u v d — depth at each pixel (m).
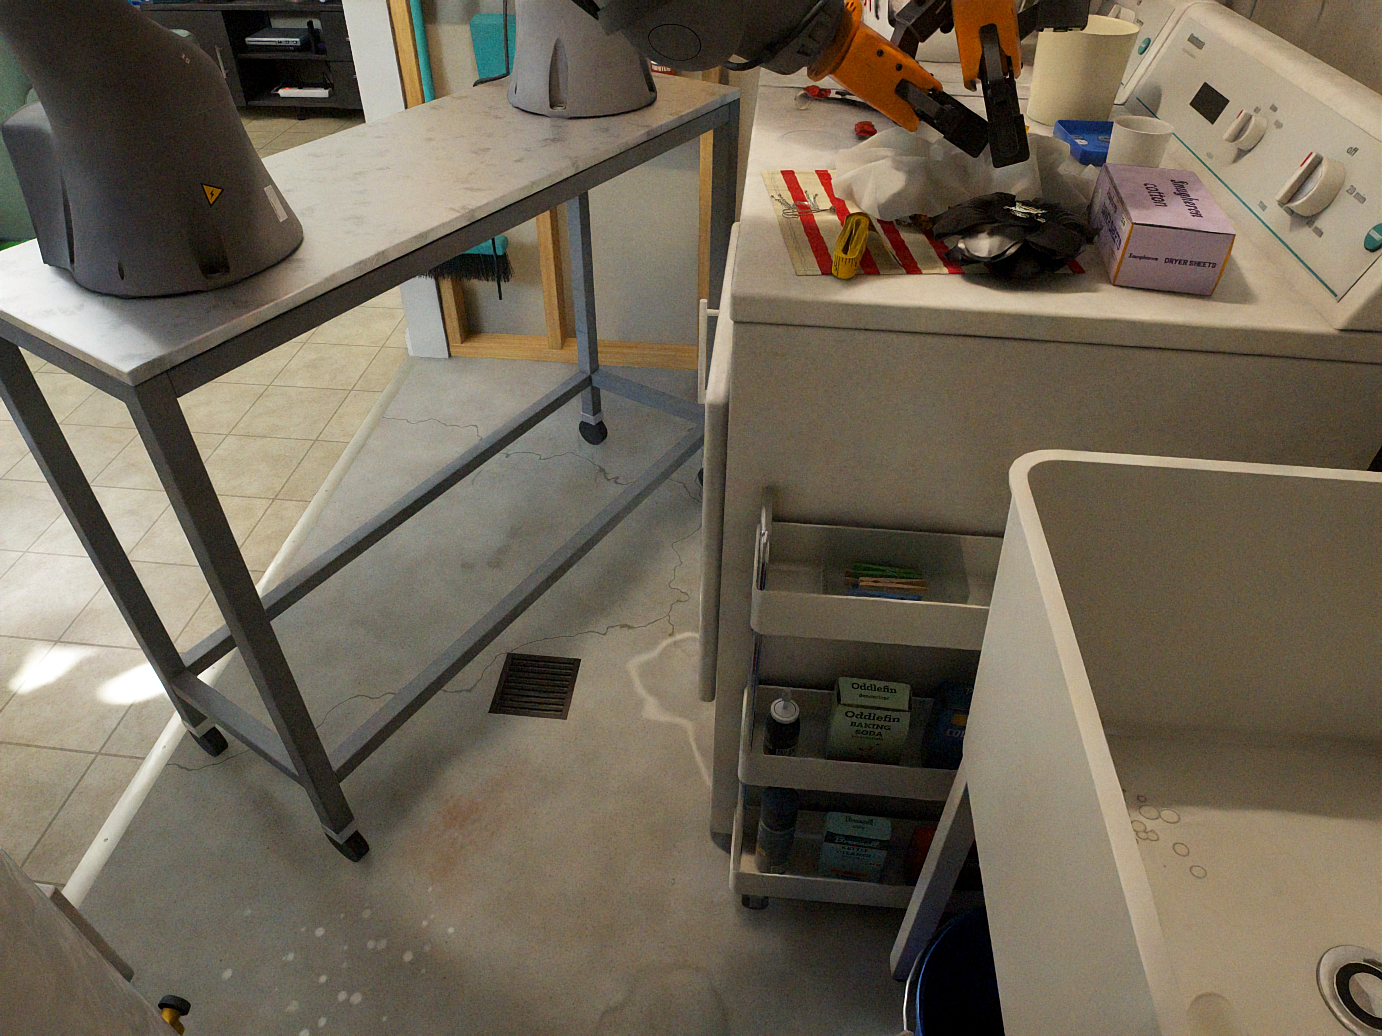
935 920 1.101
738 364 0.845
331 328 2.612
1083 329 0.788
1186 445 0.855
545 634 1.713
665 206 2.242
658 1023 1.185
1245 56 1.023
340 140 1.274
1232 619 0.797
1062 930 0.554
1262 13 1.430
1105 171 0.893
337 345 2.537
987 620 0.871
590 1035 1.172
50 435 1.074
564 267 2.374
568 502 2.016
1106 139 1.139
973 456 0.886
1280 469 0.710
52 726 1.529
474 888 1.325
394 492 2.035
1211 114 1.054
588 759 1.501
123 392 0.818
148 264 0.882
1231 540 0.747
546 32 1.316
